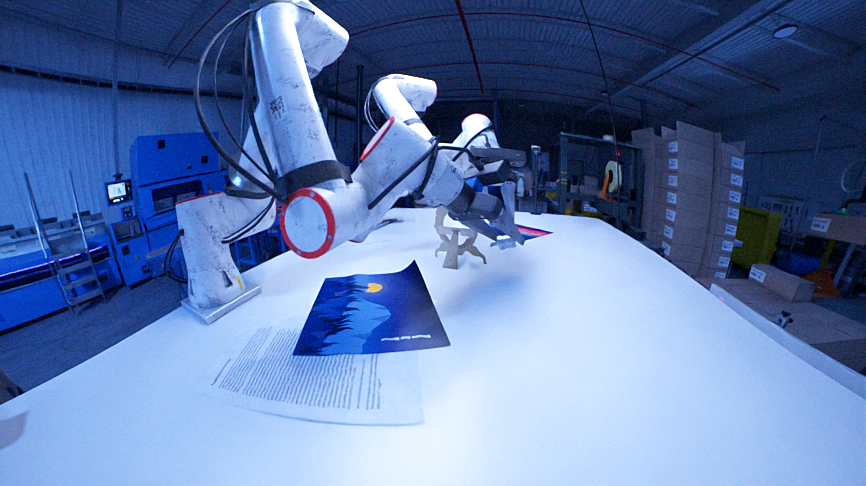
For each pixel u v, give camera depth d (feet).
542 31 14.796
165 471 0.246
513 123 40.298
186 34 6.348
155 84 8.138
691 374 0.571
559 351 0.965
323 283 1.708
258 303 1.382
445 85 34.201
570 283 1.612
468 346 1.065
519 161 1.659
